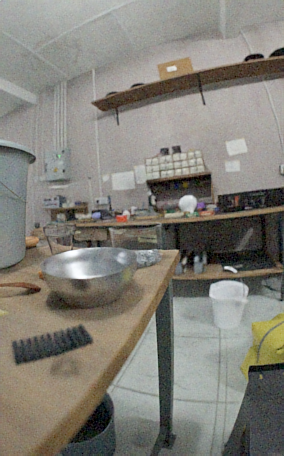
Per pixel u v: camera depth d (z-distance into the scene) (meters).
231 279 1.668
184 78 1.929
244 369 0.546
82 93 2.876
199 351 0.813
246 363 0.558
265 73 1.719
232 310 0.946
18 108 3.620
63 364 0.106
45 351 0.112
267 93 1.762
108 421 0.379
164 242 1.490
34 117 3.337
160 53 2.363
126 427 0.385
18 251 0.377
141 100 2.435
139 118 2.428
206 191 2.021
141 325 0.172
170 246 2.139
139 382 0.650
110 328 0.157
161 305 0.375
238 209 1.283
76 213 2.705
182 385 0.589
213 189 1.990
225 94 1.981
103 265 0.297
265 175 1.753
